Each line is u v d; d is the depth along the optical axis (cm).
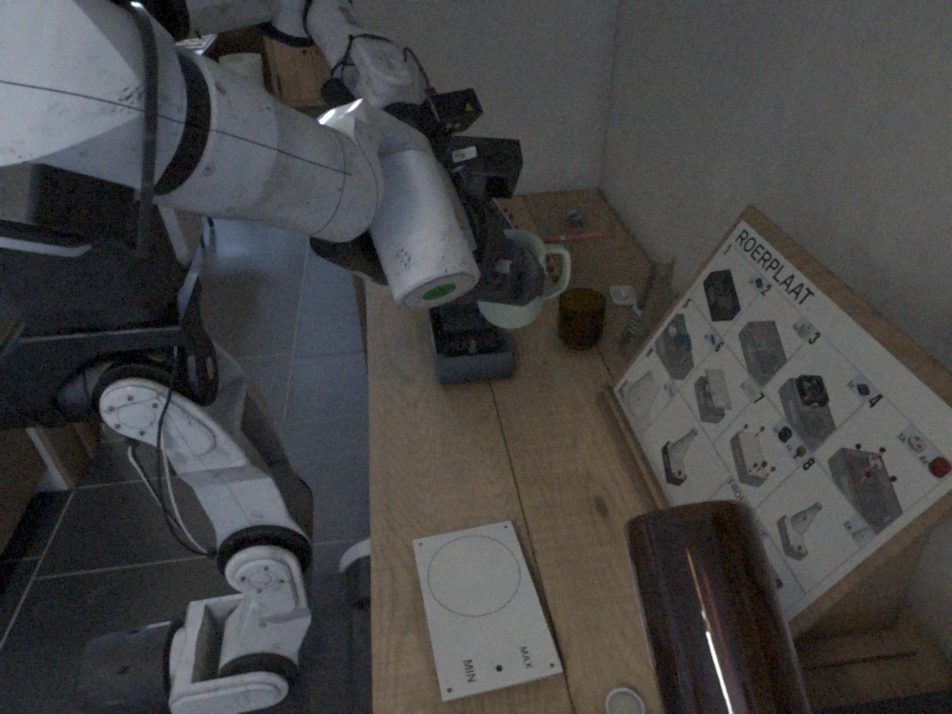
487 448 92.0
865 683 65.0
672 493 81.0
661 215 129.1
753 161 94.9
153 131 26.5
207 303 284.7
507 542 76.4
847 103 74.8
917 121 65.3
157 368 80.6
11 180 24.6
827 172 79.2
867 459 59.9
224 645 124.0
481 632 67.6
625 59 140.0
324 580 152.7
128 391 78.4
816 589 60.6
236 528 100.1
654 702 63.8
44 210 25.3
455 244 45.2
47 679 153.1
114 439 217.2
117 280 67.8
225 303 284.4
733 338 79.4
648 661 67.1
